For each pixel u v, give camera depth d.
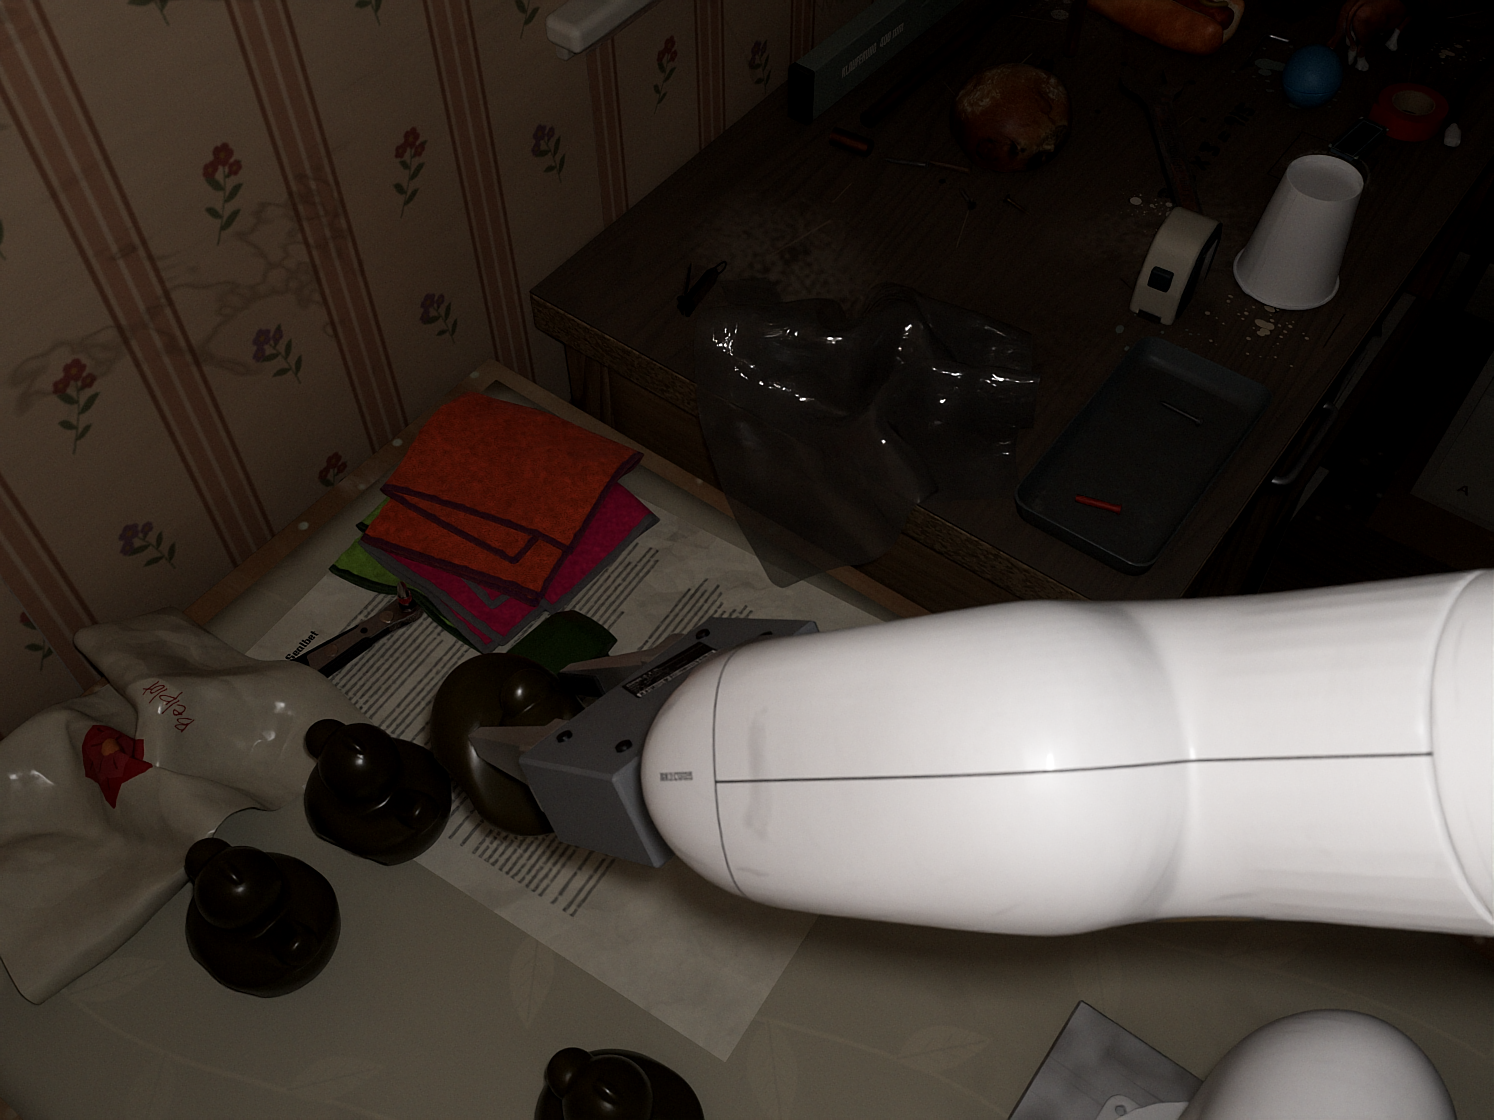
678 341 1.077
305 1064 0.752
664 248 1.141
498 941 0.792
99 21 0.718
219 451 0.931
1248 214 1.164
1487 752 0.277
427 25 0.899
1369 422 2.106
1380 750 0.292
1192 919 0.352
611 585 0.939
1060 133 1.184
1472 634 0.288
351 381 1.003
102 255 0.785
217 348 0.886
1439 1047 0.758
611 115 1.101
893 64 1.290
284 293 0.910
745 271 1.124
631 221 1.161
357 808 0.793
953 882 0.332
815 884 0.365
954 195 1.180
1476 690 0.281
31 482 0.821
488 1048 0.757
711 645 0.562
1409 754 0.288
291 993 0.775
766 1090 0.743
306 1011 0.769
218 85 0.793
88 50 0.721
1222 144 1.218
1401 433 2.093
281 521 1.016
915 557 1.045
